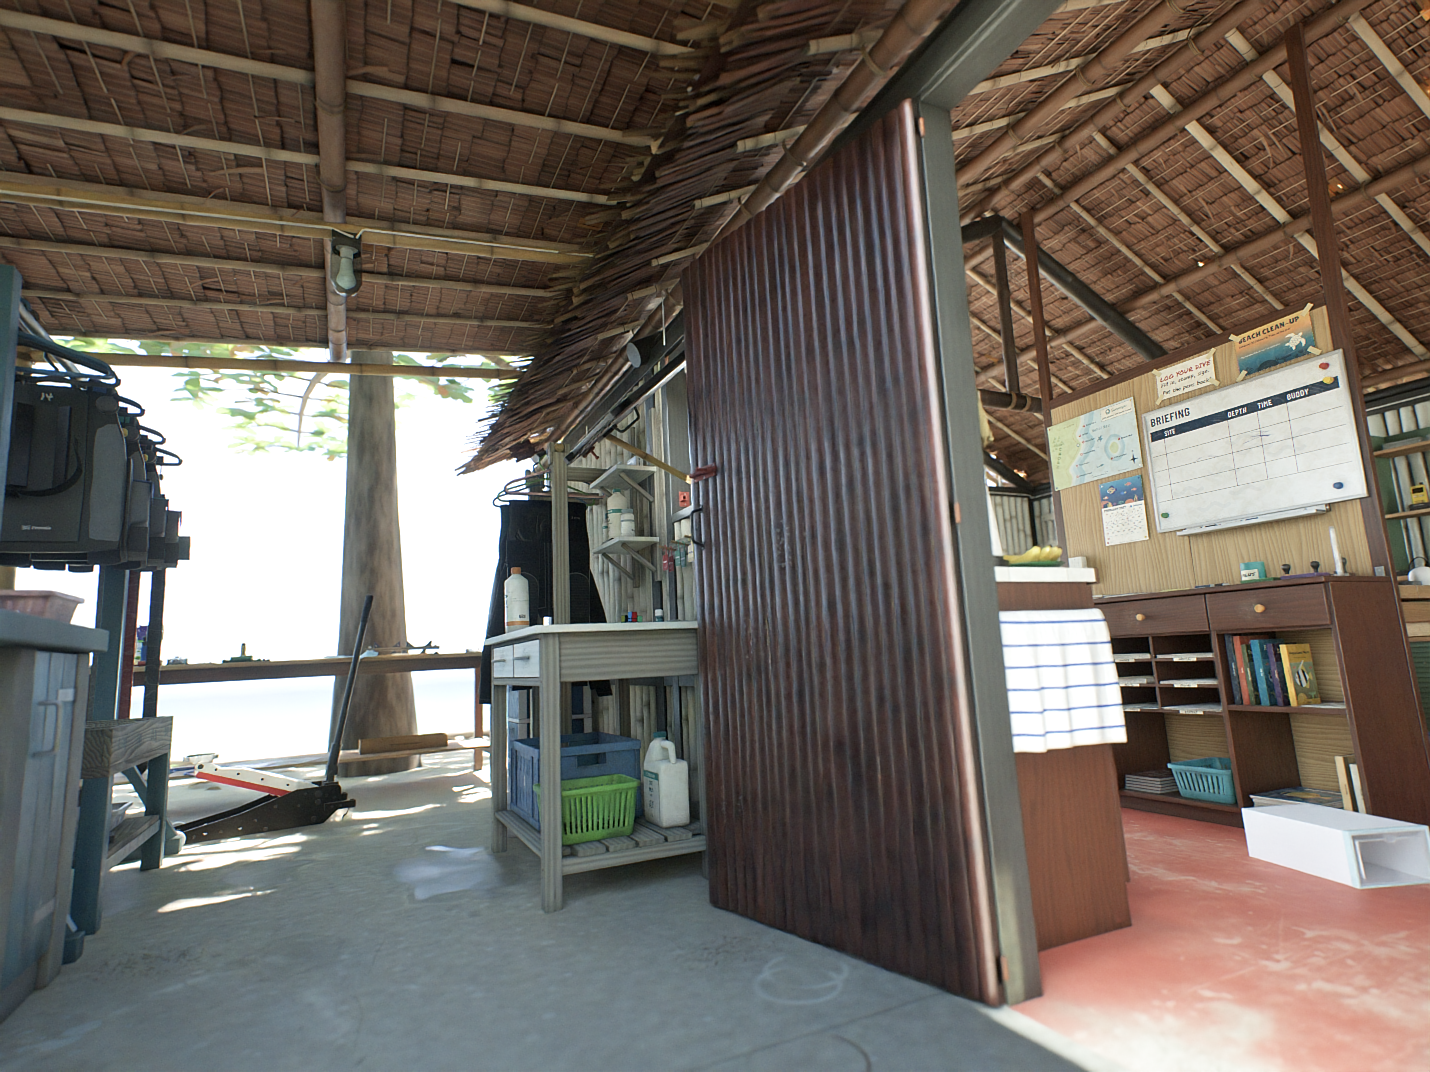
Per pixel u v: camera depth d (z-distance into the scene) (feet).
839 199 6.134
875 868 5.484
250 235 9.392
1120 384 11.667
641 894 7.430
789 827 6.218
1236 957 5.419
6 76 6.760
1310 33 10.458
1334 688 9.108
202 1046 4.893
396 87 7.349
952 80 5.529
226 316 11.299
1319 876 7.126
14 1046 5.113
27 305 7.473
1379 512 8.791
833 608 5.940
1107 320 15.495
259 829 11.432
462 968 5.849
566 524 10.713
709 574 7.218
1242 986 4.977
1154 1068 4.072
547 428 15.978
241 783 11.561
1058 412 12.654
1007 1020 4.625
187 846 11.045
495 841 9.454
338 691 18.628
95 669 10.866
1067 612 6.083
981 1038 4.428
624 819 8.087
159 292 10.618
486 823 11.317
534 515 11.288
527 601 9.373
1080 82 9.465
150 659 11.150
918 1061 4.212
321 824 12.053
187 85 7.060
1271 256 13.848
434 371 13.088
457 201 9.233
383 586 19.170
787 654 6.320
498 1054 4.525
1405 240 12.816
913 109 5.655
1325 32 10.421
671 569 9.403
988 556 5.316
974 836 4.880
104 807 7.476
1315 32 10.424
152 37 6.513
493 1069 4.363
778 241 6.692
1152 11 8.627
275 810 11.571
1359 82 11.091
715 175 7.517
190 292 10.532
